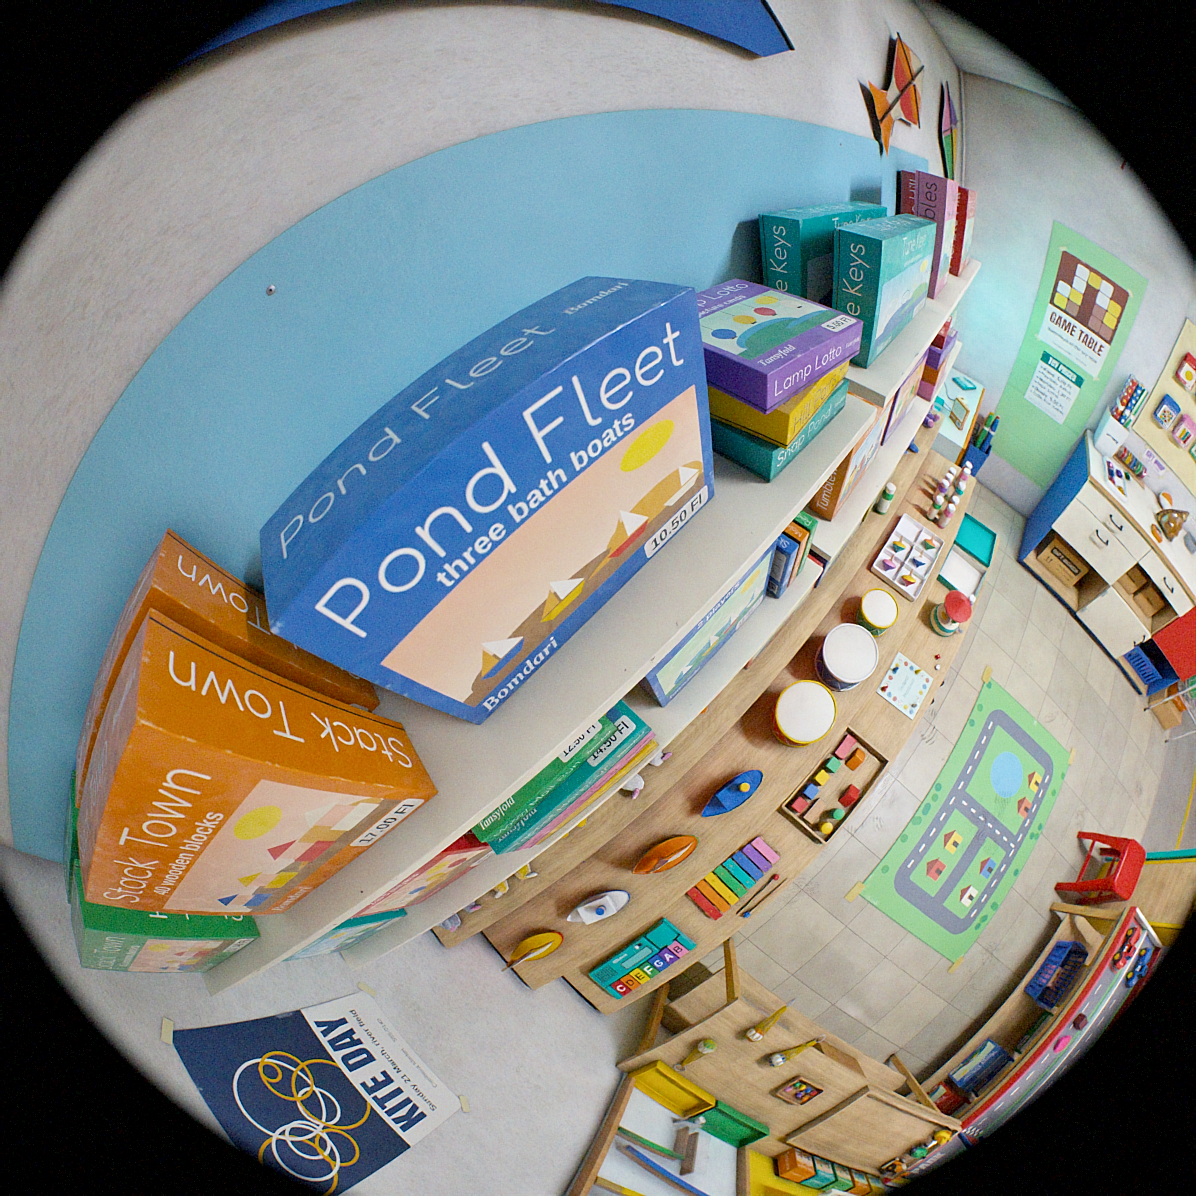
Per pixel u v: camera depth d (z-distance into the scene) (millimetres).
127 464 115
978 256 874
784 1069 427
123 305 61
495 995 653
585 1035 658
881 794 1341
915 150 344
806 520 516
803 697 920
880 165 338
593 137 175
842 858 1256
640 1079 506
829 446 318
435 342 239
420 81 81
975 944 715
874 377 351
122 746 66
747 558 286
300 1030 210
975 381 1435
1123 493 670
